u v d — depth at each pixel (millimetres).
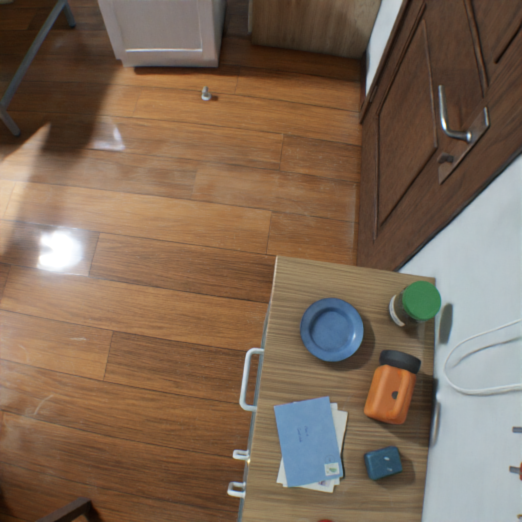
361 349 856
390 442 797
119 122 1951
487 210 710
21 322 1629
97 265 1721
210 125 1960
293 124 1979
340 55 2132
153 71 2061
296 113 2001
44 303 1660
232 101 2010
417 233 1029
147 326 1650
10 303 1652
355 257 1776
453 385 711
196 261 1743
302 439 791
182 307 1681
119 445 1500
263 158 1911
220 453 1509
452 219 860
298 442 789
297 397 821
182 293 1699
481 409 631
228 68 2080
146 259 1738
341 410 815
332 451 785
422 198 1060
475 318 706
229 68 2080
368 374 840
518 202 609
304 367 840
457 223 833
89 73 2050
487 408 614
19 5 2237
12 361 1577
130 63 2049
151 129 1943
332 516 749
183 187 1849
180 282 1713
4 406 1517
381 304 888
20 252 1725
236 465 1497
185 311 1676
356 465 782
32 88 2014
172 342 1635
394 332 869
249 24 2015
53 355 1594
